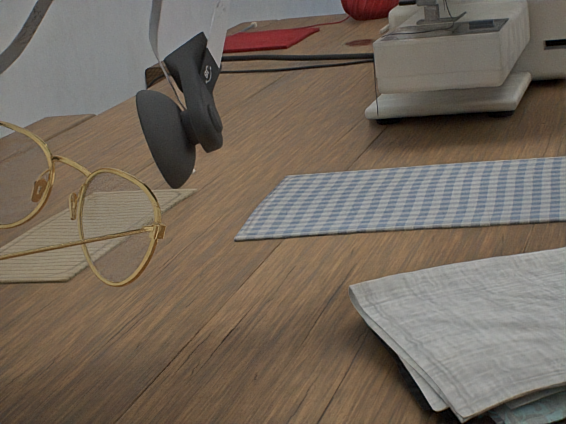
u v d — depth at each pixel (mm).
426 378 592
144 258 525
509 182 956
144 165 1163
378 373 638
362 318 716
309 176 1041
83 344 727
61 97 1530
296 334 703
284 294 771
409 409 593
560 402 568
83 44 1592
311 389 628
